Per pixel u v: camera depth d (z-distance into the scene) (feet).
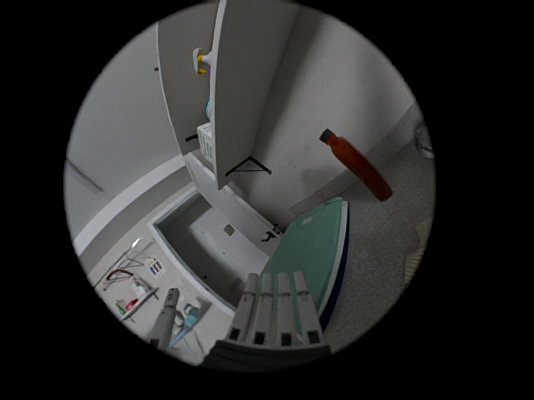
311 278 0.504
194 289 2.801
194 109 1.415
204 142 1.505
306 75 0.653
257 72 0.625
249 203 3.010
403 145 0.382
